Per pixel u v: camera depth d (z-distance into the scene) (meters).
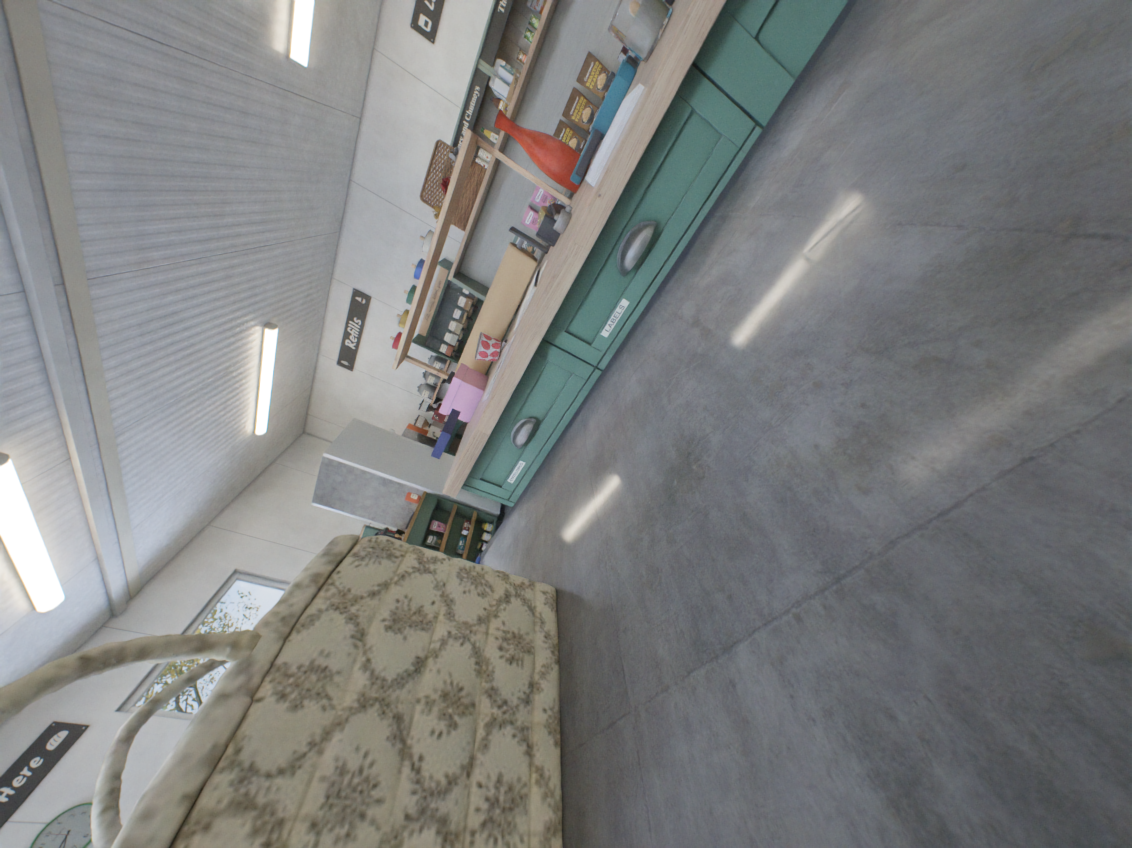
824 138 0.321
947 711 0.127
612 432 0.470
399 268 4.339
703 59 0.521
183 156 2.074
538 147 0.927
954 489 0.148
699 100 0.546
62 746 2.626
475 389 1.103
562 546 0.466
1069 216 0.151
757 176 0.402
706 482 0.278
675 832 0.193
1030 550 0.125
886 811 0.130
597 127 0.865
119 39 1.595
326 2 2.564
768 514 0.220
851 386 0.206
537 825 0.259
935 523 0.149
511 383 0.770
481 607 0.363
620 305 0.719
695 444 0.309
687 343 0.390
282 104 2.578
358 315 4.635
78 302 1.873
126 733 0.334
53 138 1.521
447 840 0.231
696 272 0.440
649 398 0.417
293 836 0.203
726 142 0.576
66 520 2.371
